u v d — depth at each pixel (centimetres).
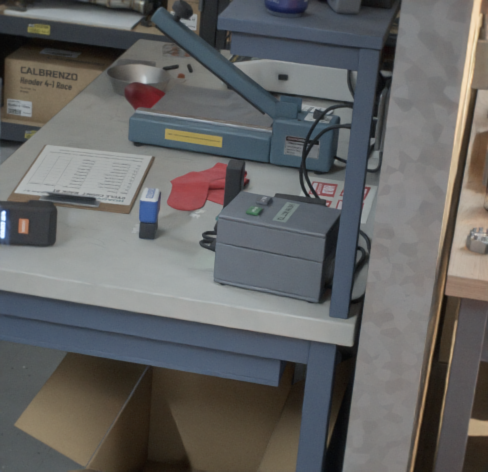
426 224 212.0
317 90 334.4
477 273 249.2
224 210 233.1
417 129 207.1
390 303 217.7
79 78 546.2
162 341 241.3
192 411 305.6
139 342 242.2
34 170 277.7
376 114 258.5
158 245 249.5
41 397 273.1
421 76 204.2
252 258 232.2
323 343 231.5
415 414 233.3
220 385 301.8
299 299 233.4
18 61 548.8
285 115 288.3
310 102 335.5
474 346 255.0
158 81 336.0
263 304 230.6
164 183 278.1
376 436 226.4
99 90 331.0
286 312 228.5
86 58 557.8
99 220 257.9
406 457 226.7
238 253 232.6
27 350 403.3
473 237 258.7
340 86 333.0
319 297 231.3
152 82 336.9
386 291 217.1
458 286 248.3
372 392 223.8
